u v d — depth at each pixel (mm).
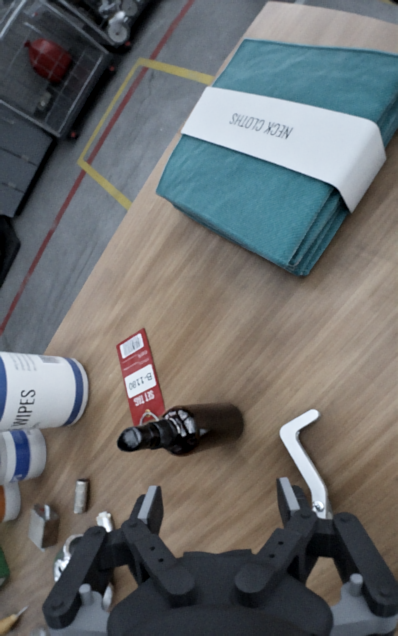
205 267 405
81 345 539
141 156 1881
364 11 1146
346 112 260
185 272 424
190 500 371
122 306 490
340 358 296
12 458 508
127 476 436
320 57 282
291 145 286
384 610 98
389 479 256
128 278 490
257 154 308
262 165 305
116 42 1597
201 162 355
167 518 387
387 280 280
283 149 291
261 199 302
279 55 311
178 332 417
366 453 271
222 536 340
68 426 531
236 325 367
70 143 2448
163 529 388
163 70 1886
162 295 443
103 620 116
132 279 485
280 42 314
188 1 1860
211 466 361
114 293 506
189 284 417
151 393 428
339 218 303
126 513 428
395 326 271
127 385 457
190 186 361
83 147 2312
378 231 289
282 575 122
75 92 2259
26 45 2189
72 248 2188
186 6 1862
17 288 2619
